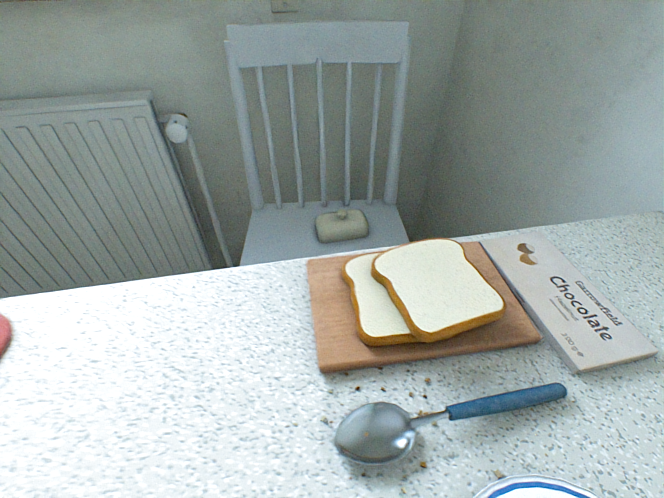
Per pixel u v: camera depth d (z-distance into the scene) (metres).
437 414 0.251
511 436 0.253
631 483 0.231
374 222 0.891
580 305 0.324
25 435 0.259
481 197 0.850
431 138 1.055
